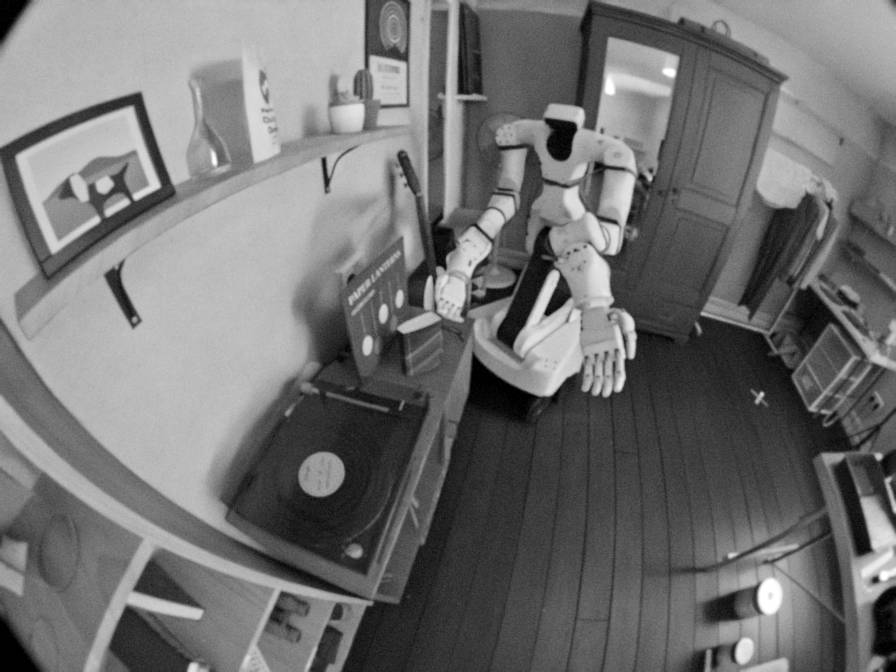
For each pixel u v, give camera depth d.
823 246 1.217
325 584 0.699
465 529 1.097
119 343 0.300
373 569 0.454
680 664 0.561
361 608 0.763
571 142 0.917
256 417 0.663
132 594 0.156
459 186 2.138
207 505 0.492
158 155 0.231
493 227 1.055
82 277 0.143
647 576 0.891
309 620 0.495
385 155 1.032
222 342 0.534
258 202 0.551
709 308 2.319
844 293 1.337
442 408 0.819
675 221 1.517
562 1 1.269
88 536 0.117
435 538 1.063
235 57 0.345
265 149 0.382
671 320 1.908
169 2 0.162
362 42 0.667
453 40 1.288
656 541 1.003
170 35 0.204
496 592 0.901
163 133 0.286
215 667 0.200
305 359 0.847
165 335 0.392
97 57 0.114
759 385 1.674
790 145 1.257
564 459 1.347
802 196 1.213
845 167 1.060
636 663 0.616
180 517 0.290
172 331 0.407
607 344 0.524
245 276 0.569
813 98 0.926
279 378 0.740
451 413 1.008
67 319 0.203
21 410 0.060
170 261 0.379
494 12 1.426
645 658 0.624
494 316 1.416
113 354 0.289
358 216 0.973
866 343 0.950
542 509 1.163
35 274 0.142
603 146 0.821
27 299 0.101
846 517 0.326
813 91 0.892
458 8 1.197
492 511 1.159
